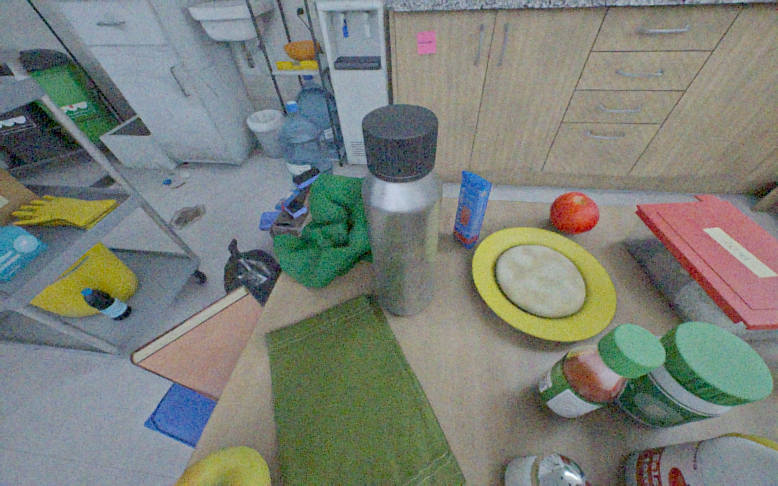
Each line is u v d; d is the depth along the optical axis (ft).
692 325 0.715
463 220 1.246
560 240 1.272
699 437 0.817
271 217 4.946
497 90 4.046
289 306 1.160
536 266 1.171
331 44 4.566
